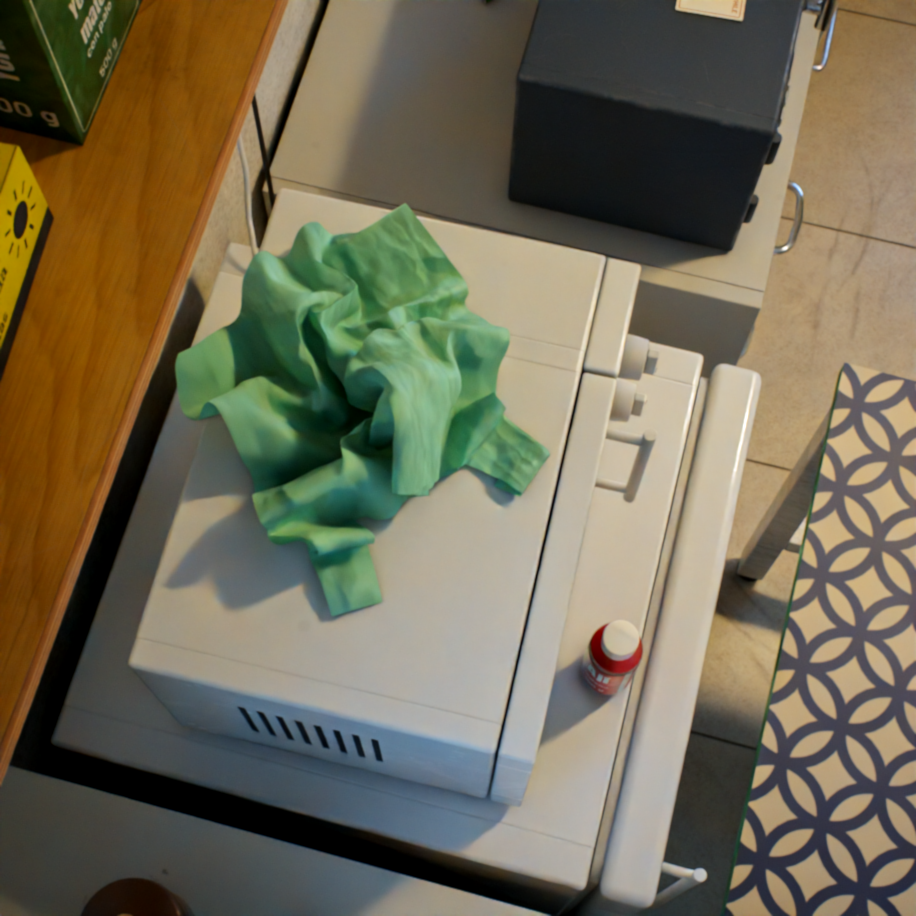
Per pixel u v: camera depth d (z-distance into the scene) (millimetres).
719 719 2270
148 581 1467
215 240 1701
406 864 1580
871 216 2581
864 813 1533
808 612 1609
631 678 1391
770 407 2453
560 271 1297
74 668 1572
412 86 1837
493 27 1868
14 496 789
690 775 2240
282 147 1806
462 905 1310
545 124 1610
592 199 1723
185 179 858
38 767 1533
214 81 882
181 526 1214
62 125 849
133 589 1464
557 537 1213
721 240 1731
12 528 783
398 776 1373
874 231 2570
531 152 1667
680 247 1757
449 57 1852
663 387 1541
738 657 2304
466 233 1310
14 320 816
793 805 1536
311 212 1318
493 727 1156
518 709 1163
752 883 1508
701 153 1583
